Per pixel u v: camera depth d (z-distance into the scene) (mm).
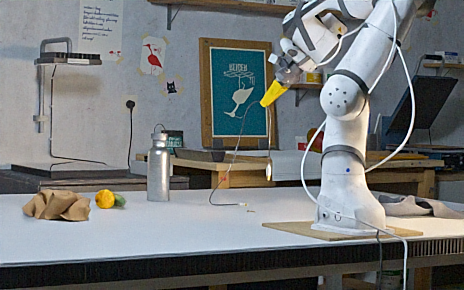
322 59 2907
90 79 4375
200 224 2656
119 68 4450
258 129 4758
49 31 4255
